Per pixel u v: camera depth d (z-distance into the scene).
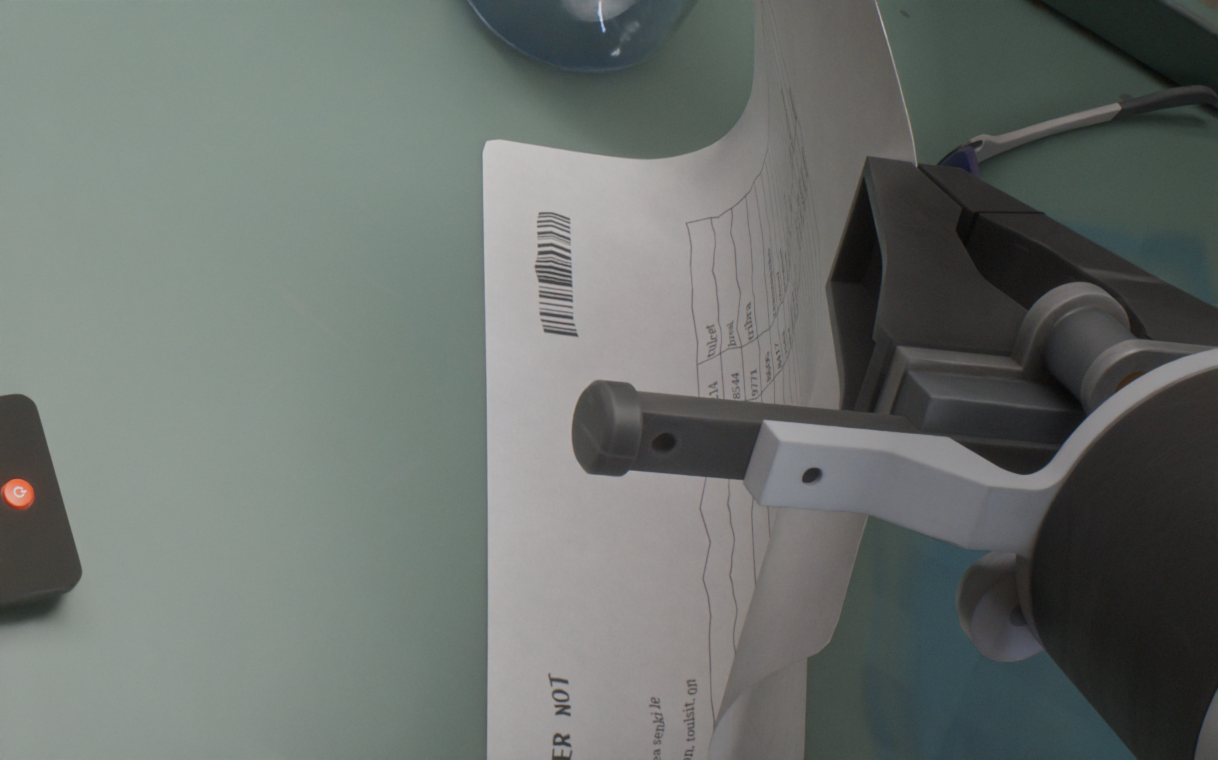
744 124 0.685
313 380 0.659
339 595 0.631
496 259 0.686
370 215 0.687
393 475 0.650
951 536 0.354
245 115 0.695
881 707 0.643
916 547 0.668
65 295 0.658
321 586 0.631
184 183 0.681
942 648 0.654
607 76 0.725
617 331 0.681
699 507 0.653
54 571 0.605
